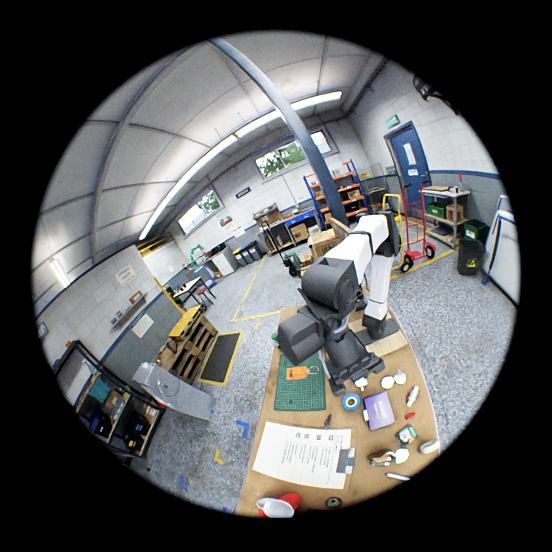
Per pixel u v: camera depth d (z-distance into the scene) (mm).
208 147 2232
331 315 181
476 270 484
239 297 3047
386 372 296
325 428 238
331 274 175
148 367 757
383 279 301
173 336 1643
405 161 1518
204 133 1712
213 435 682
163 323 1982
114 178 1027
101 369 534
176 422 813
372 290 339
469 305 458
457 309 560
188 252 5542
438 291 845
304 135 379
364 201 3393
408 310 977
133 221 2864
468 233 617
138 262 1809
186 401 813
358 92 900
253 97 1194
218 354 1749
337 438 192
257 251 4630
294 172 3425
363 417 217
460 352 329
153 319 1822
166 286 4246
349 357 179
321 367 442
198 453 468
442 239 1149
